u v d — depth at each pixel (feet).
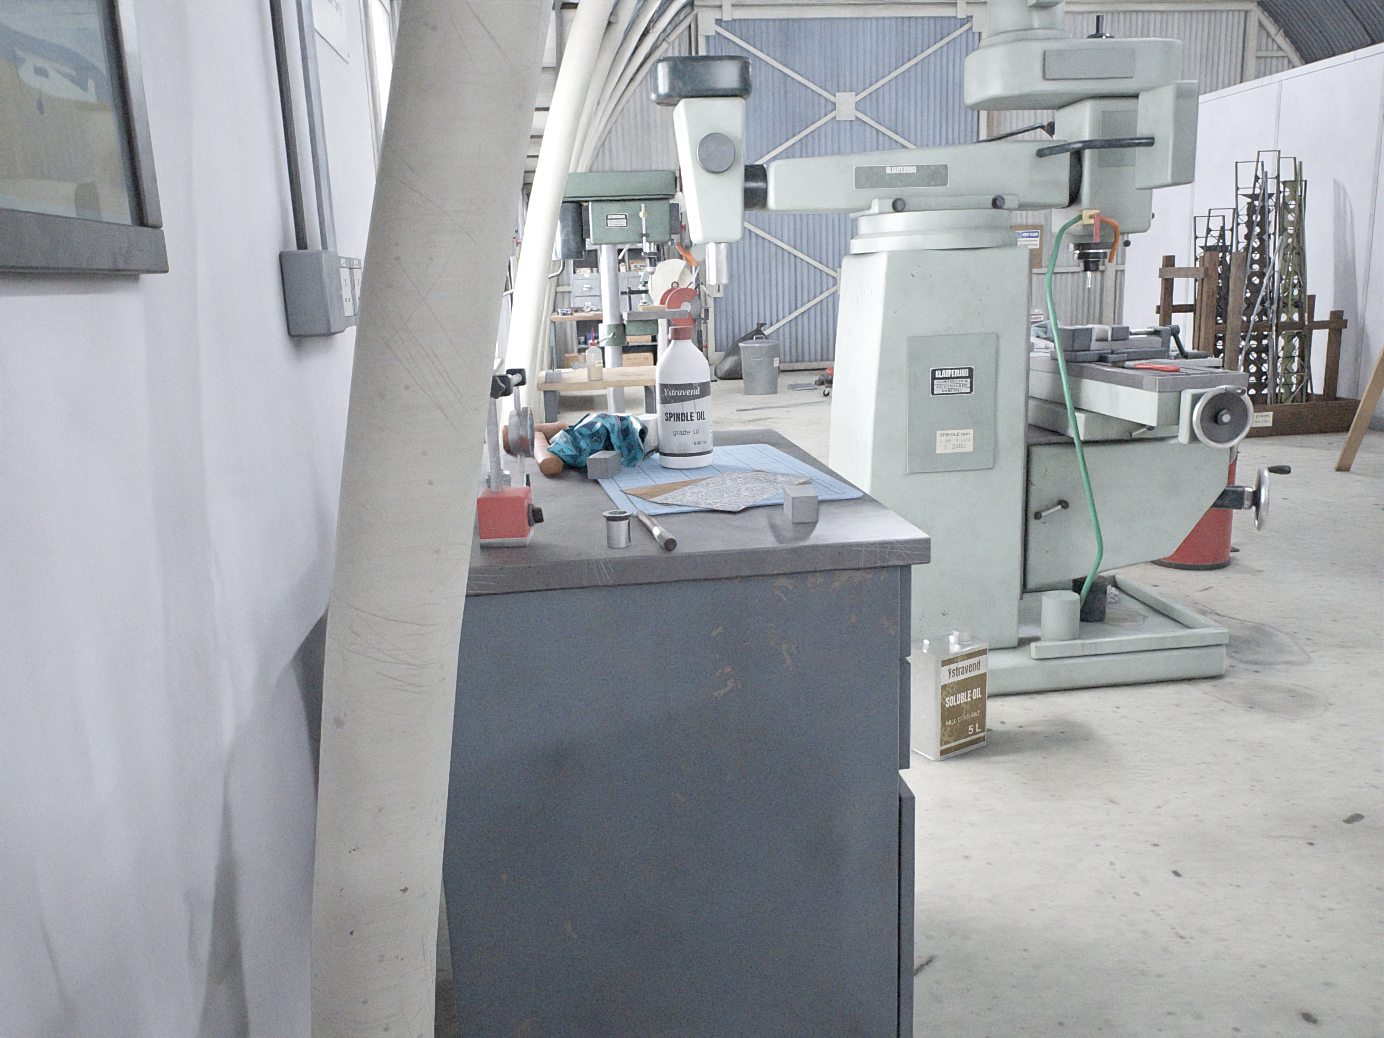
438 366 2.141
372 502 2.186
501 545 3.722
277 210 4.124
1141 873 6.773
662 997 3.942
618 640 3.632
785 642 3.706
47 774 2.107
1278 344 24.352
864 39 40.117
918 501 9.470
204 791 2.959
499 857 3.748
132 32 2.588
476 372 2.203
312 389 4.515
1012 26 9.164
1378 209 22.741
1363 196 23.142
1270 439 22.584
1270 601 12.004
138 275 2.721
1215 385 8.401
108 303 2.529
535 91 2.165
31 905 2.015
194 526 3.011
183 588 2.898
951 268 9.068
